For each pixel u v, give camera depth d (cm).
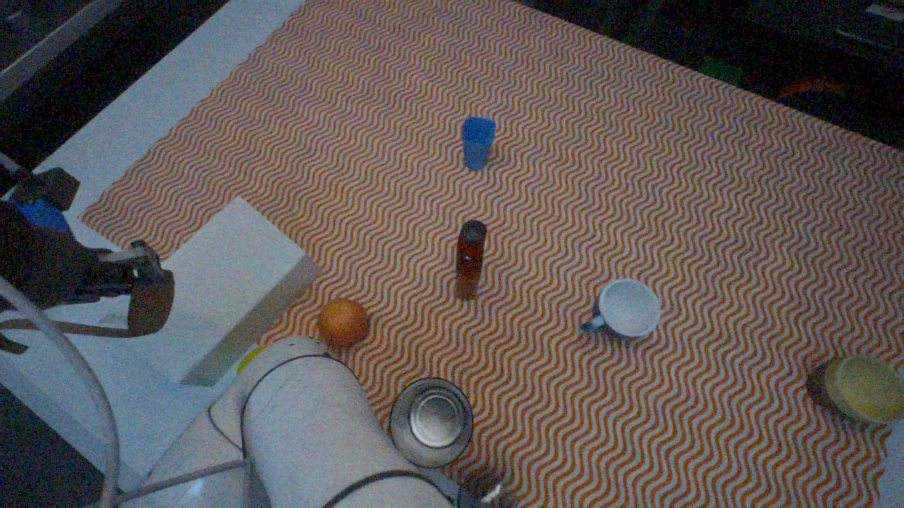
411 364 66.9
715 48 171.9
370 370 66.6
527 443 62.0
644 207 77.2
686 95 87.3
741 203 77.1
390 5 99.8
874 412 58.8
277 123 86.5
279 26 97.8
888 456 60.5
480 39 94.8
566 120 85.4
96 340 69.5
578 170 80.6
